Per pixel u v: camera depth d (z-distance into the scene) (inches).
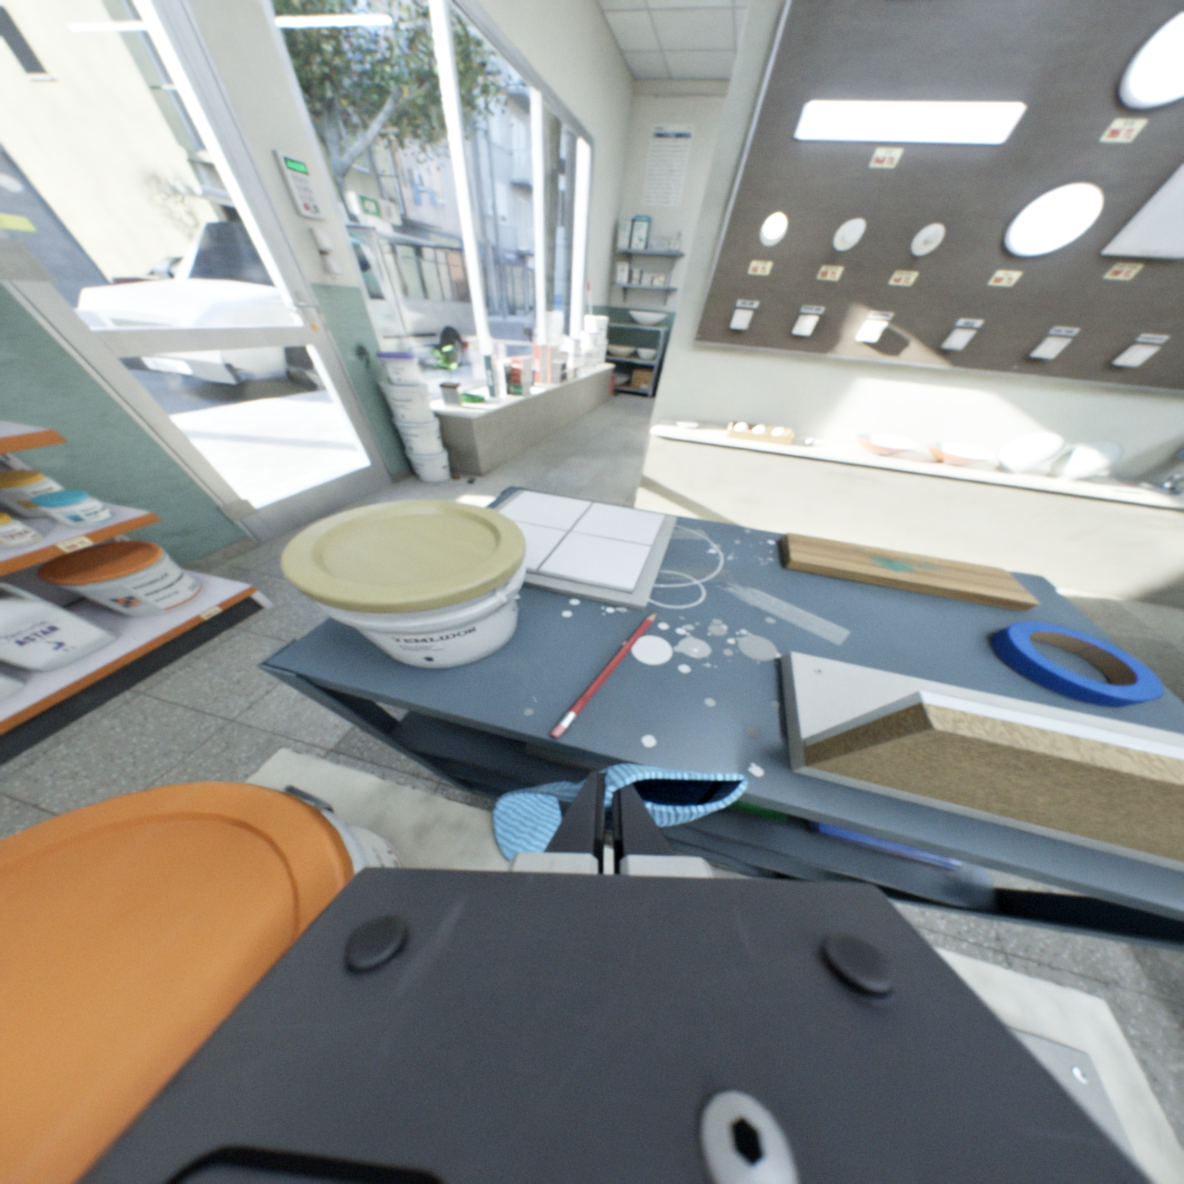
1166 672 56.93
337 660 11.02
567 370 127.51
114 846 6.09
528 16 79.89
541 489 94.62
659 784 6.69
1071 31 35.76
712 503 79.01
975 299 51.51
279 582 58.70
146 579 41.50
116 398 44.14
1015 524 66.54
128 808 6.35
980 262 48.73
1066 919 12.99
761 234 51.45
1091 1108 7.59
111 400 43.81
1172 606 71.68
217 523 58.47
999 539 69.54
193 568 57.44
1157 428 58.88
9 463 37.74
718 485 75.19
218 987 4.97
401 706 10.78
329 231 58.86
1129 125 38.77
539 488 95.03
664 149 141.36
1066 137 40.20
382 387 74.49
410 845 10.68
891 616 14.65
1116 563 67.66
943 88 39.70
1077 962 29.35
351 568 8.23
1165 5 33.84
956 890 15.13
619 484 100.98
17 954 5.08
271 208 51.31
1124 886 7.84
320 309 61.63
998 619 15.00
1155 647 61.59
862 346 58.63
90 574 38.99
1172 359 51.42
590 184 128.24
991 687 12.04
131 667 41.68
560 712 10.17
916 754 6.74
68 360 39.99
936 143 42.47
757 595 15.12
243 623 51.32
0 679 34.64
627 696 10.75
